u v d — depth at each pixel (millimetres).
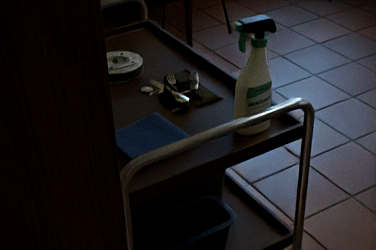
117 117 1512
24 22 788
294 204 2501
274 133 1392
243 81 1363
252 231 1652
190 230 1605
